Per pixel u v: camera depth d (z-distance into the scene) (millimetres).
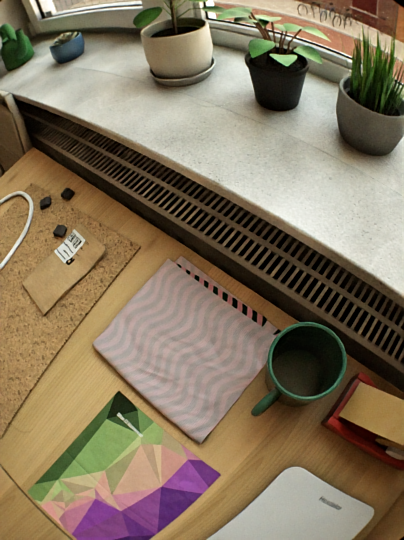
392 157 387
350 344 462
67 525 327
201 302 463
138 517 338
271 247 517
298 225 353
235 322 445
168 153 423
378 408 316
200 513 338
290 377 402
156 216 598
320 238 343
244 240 583
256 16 374
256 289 561
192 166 407
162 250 512
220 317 450
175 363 428
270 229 549
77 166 684
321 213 357
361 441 331
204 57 457
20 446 391
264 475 355
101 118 481
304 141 410
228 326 443
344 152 396
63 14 685
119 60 578
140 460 378
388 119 322
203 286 473
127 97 499
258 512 317
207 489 354
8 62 679
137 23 386
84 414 412
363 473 333
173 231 599
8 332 474
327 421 344
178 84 490
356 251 332
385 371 445
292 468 340
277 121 432
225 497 346
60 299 490
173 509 343
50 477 368
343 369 313
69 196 579
